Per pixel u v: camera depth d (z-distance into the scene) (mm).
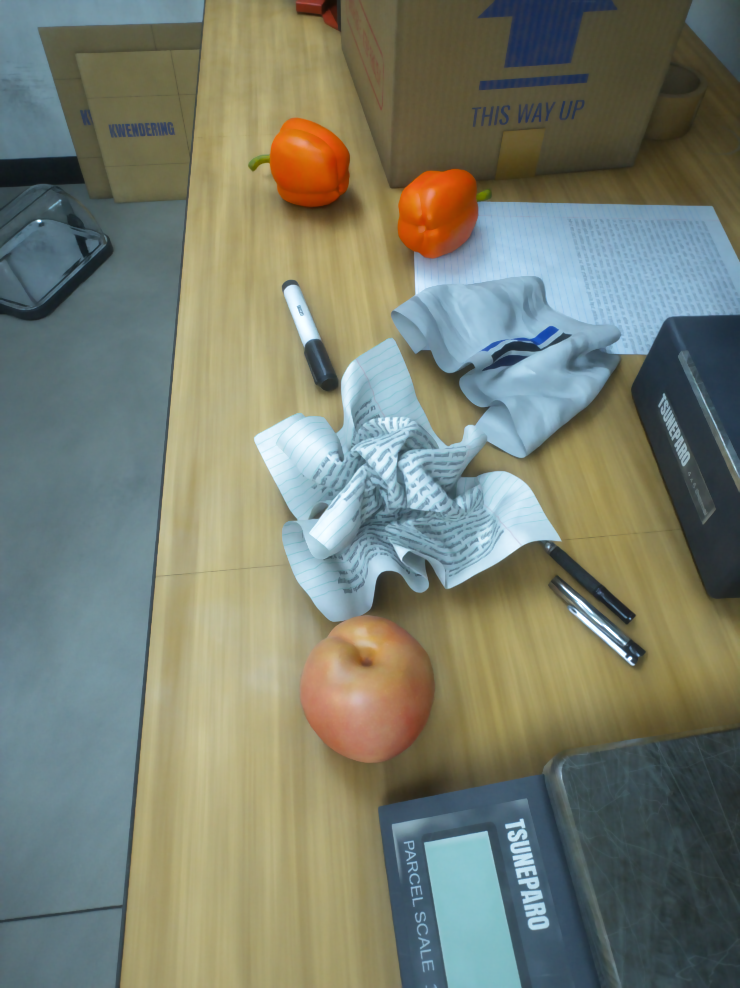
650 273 647
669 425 481
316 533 404
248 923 340
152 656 420
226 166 748
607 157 741
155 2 1920
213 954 333
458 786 379
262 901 346
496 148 709
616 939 286
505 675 416
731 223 698
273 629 432
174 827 365
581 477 505
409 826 343
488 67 637
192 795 374
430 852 334
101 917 1102
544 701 407
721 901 294
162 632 430
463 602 445
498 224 690
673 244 674
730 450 410
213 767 383
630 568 461
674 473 477
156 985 325
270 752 388
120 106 2085
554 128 701
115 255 2112
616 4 611
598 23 622
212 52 912
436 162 709
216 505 486
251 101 834
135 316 1949
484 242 672
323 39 940
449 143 695
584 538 475
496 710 404
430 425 533
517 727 398
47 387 1783
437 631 433
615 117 703
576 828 310
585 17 615
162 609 439
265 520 480
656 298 625
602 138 720
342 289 628
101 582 1454
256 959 332
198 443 519
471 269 647
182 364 569
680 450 467
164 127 2136
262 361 572
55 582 1453
